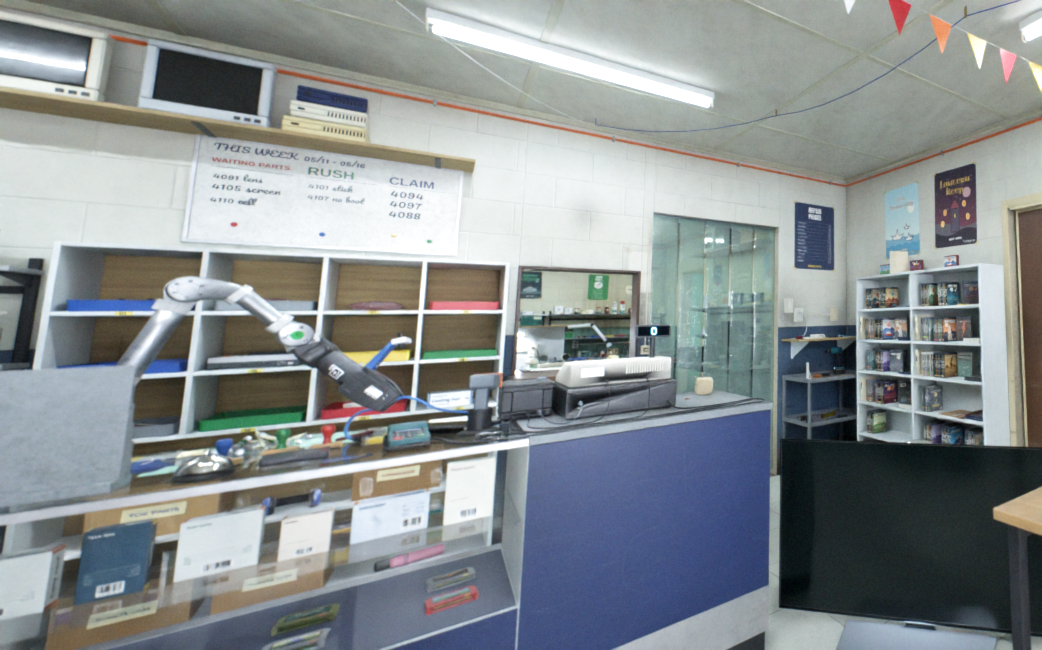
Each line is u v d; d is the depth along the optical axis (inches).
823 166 173.94
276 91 96.90
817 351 174.80
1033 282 130.65
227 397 89.52
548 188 125.51
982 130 140.92
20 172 78.48
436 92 111.86
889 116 131.88
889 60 103.20
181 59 83.80
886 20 89.31
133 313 76.39
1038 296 129.31
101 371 41.54
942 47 79.54
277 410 92.80
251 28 88.03
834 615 84.04
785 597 84.21
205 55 85.38
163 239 86.78
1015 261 135.33
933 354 139.59
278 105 96.92
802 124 136.15
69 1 79.95
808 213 177.28
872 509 82.57
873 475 83.10
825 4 84.43
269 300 89.74
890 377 164.07
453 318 110.90
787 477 86.24
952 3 84.83
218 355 88.20
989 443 123.37
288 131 90.62
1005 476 78.64
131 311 76.30
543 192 124.73
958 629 79.63
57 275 72.65
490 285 115.73
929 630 78.95
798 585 83.94
